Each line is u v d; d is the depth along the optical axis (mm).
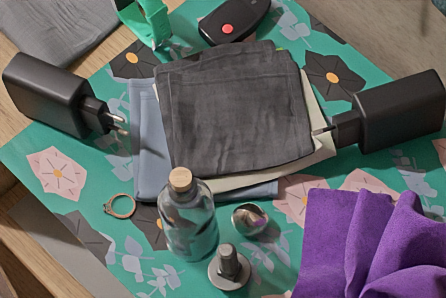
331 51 950
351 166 897
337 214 875
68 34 967
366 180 890
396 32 931
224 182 883
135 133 921
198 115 913
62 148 923
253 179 883
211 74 933
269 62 940
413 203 845
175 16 978
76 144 924
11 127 937
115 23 975
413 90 860
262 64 939
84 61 963
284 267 860
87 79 887
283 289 852
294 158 878
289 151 881
